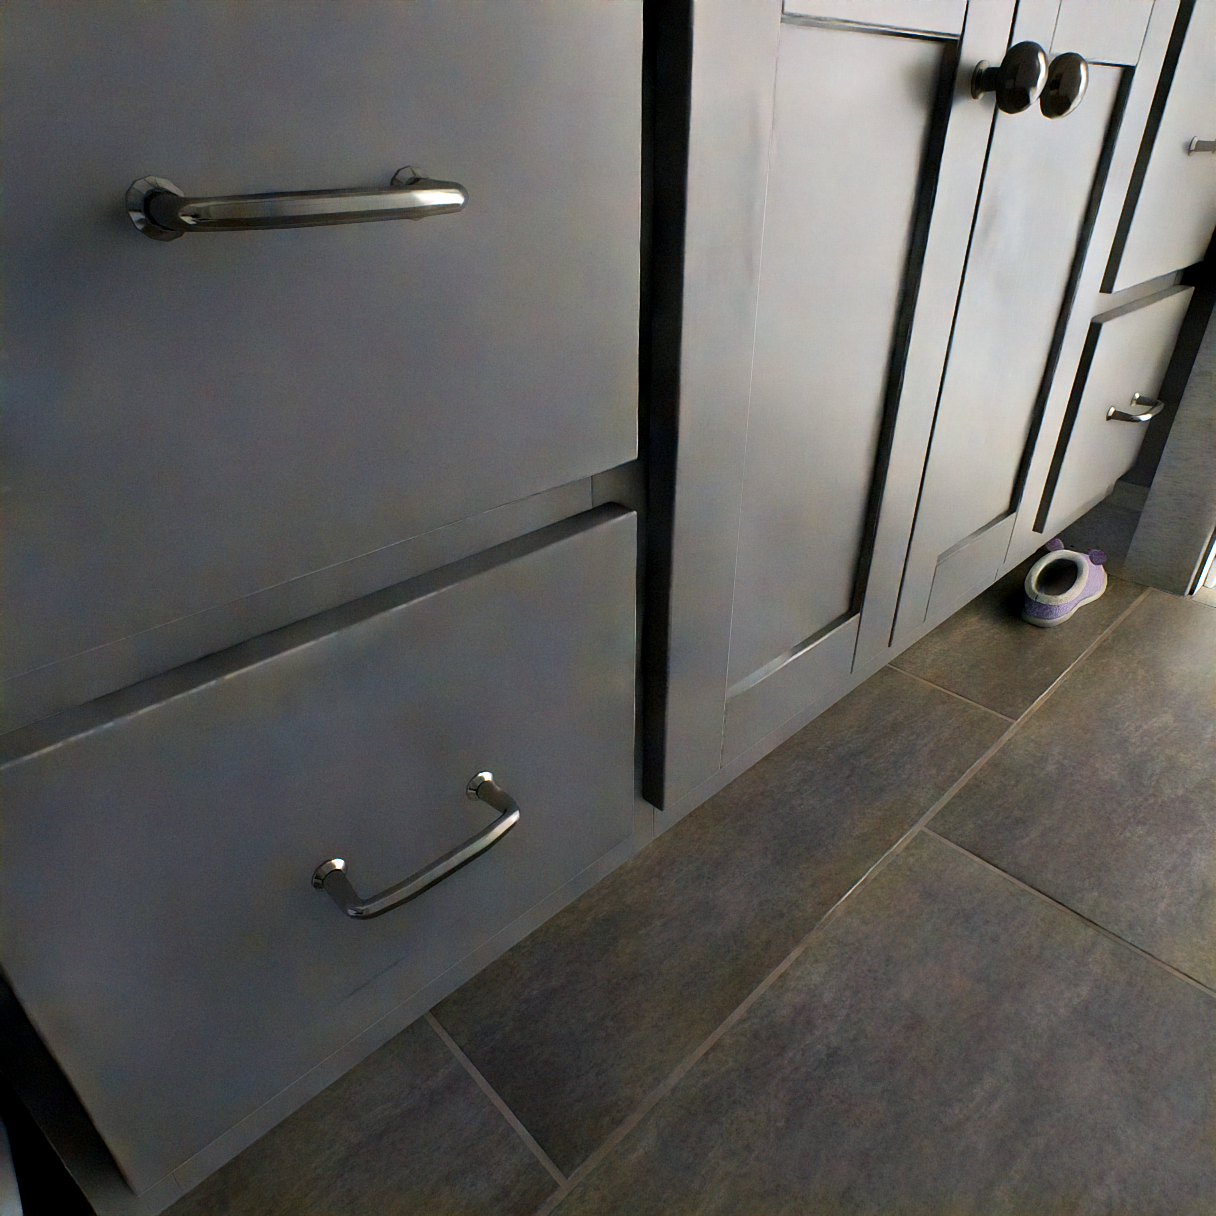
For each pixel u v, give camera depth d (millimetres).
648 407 396
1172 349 949
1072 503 894
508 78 266
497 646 357
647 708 485
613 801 468
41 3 183
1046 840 698
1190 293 916
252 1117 385
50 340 206
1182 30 642
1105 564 1110
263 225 202
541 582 362
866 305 478
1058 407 749
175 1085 322
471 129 263
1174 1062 532
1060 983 582
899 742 810
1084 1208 461
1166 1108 507
